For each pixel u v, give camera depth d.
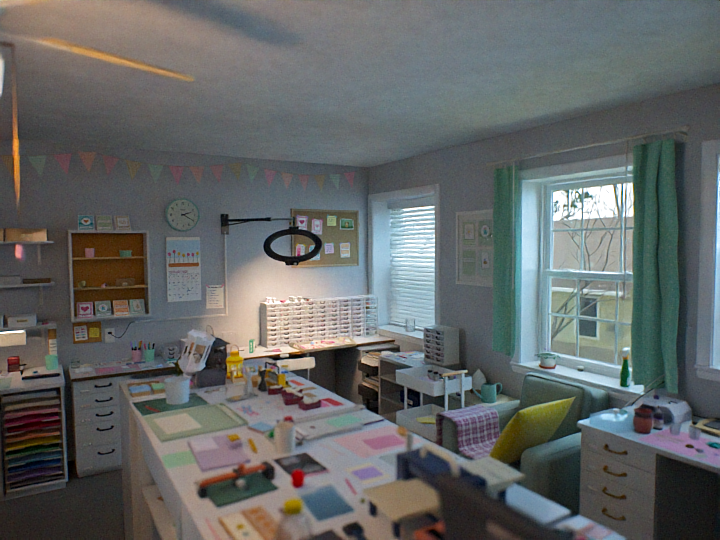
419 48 2.092
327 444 1.938
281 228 4.858
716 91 2.558
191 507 1.478
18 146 3.765
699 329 2.653
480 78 2.478
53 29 1.863
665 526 2.368
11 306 3.786
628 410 2.793
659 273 2.767
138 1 1.660
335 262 5.158
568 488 2.694
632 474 2.398
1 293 3.751
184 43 2.014
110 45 2.022
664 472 2.340
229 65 2.268
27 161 3.798
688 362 2.721
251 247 4.715
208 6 1.703
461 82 2.538
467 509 0.890
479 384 3.786
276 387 2.605
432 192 4.455
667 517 2.373
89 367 3.908
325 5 1.707
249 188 4.682
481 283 3.975
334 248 5.146
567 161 3.310
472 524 0.887
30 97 2.705
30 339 3.857
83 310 3.907
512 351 3.580
